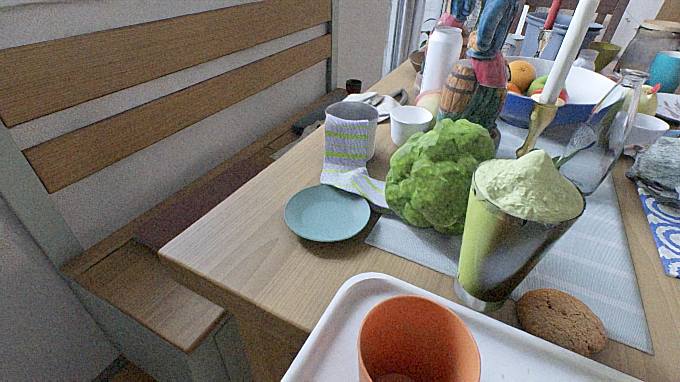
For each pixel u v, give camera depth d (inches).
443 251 16.41
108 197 32.10
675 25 35.65
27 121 24.03
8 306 27.35
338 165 21.99
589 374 11.23
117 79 28.57
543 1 57.37
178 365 27.18
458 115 21.36
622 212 19.40
